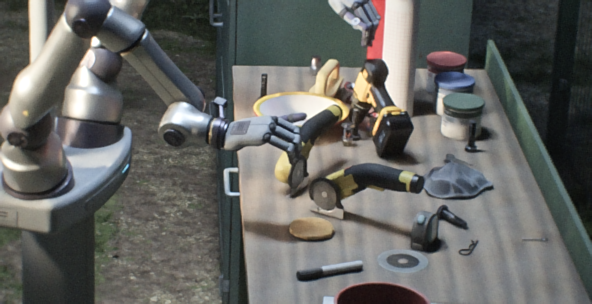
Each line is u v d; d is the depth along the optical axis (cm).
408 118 384.5
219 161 556.2
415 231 345.2
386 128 383.0
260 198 366.2
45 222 376.9
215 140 347.8
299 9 468.8
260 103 403.6
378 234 352.2
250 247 344.6
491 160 389.6
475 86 432.5
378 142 387.8
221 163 532.1
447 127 399.9
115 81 412.6
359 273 335.9
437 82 411.2
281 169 366.4
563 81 610.6
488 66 439.1
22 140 368.8
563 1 601.5
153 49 348.0
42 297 403.3
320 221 354.1
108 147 404.9
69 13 343.8
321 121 374.1
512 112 407.1
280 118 346.3
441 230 355.1
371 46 391.9
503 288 332.3
